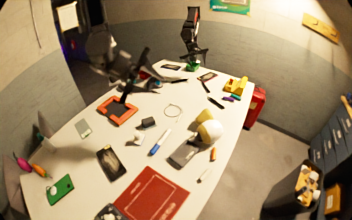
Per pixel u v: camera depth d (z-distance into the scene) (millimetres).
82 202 295
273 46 963
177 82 781
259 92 1212
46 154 408
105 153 436
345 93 576
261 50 1069
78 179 354
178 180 378
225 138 487
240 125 530
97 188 342
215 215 856
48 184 308
